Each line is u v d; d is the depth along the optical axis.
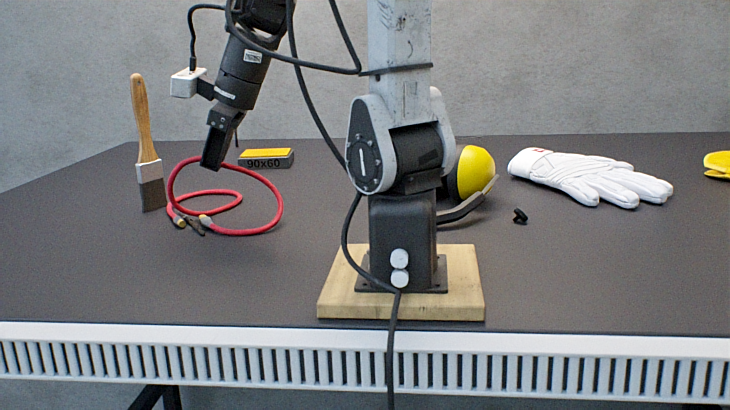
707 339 0.501
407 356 0.509
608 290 0.589
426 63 0.545
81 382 1.744
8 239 0.807
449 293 0.560
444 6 1.350
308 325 0.547
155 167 0.900
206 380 0.541
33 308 0.601
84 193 1.020
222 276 0.659
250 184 1.033
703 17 1.306
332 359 0.519
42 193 1.031
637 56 1.342
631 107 1.376
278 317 0.562
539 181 0.939
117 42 1.443
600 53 1.348
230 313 0.574
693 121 1.372
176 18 1.413
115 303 0.605
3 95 1.510
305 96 0.569
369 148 0.541
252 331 0.545
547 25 1.341
